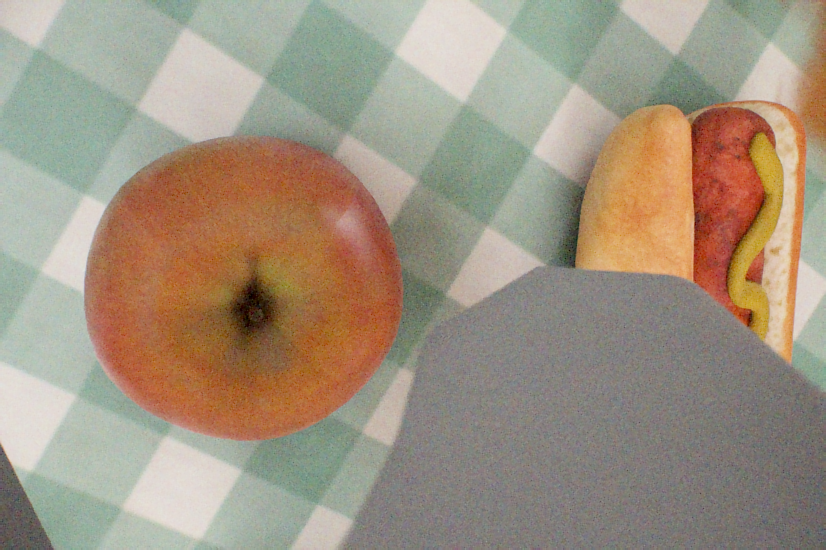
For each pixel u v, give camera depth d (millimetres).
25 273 181
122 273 131
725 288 185
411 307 211
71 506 195
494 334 51
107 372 142
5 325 182
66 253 183
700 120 182
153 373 134
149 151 183
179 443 200
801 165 186
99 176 181
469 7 198
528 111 209
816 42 231
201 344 134
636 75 216
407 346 213
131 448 197
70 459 193
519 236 216
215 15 182
